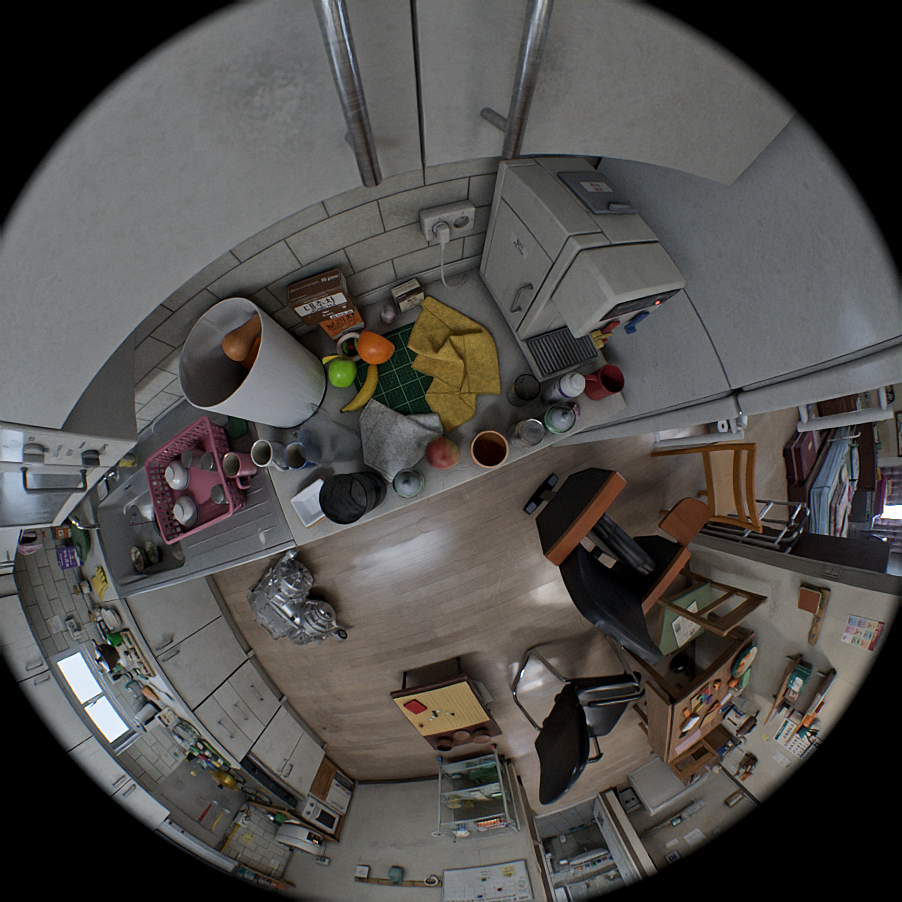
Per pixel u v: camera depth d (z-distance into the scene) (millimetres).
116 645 590
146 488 910
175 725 564
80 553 643
